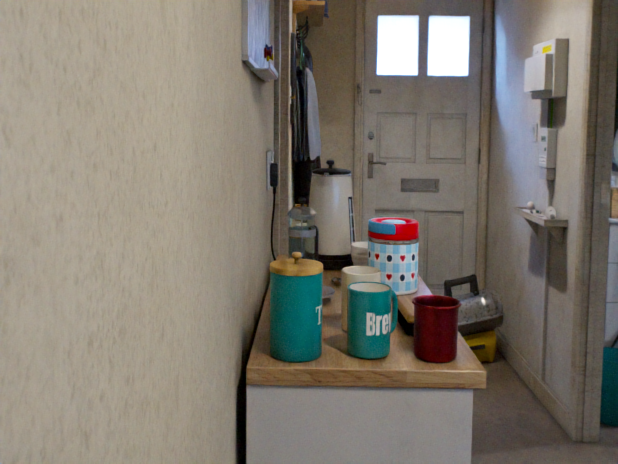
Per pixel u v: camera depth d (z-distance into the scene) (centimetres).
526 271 418.1
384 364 116.9
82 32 37.7
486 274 513.7
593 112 323.2
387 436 116.1
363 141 508.6
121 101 45.5
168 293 61.0
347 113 506.9
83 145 38.0
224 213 99.5
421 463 116.4
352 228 195.3
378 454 116.3
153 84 54.6
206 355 83.6
